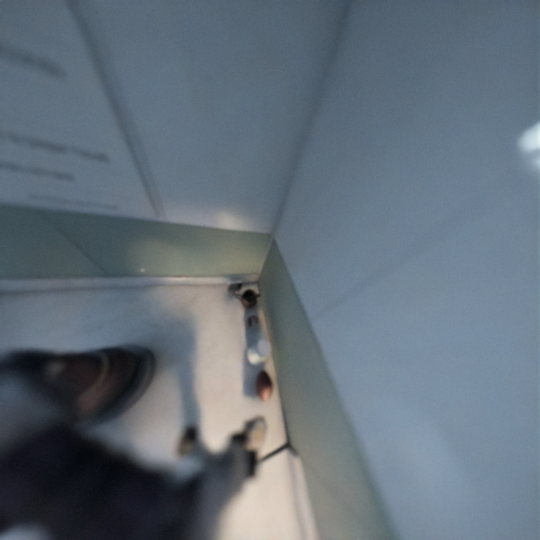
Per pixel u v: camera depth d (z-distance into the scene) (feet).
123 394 1.036
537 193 0.258
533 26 0.261
